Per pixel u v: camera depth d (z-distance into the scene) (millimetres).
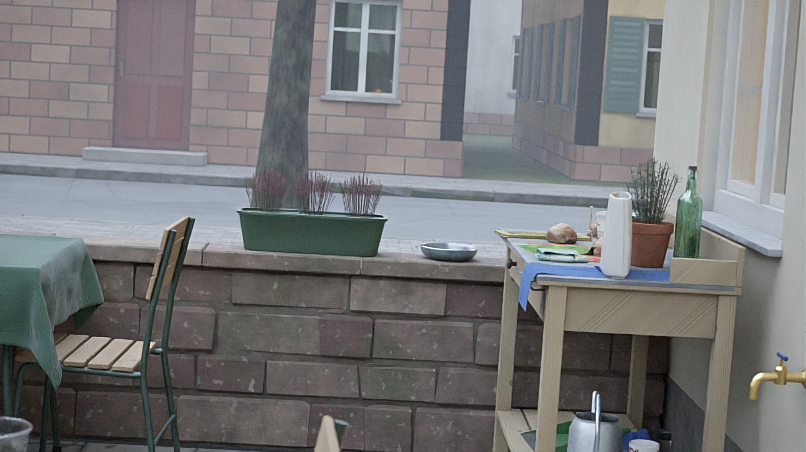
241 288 5341
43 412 4997
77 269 5005
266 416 5395
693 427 4986
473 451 5427
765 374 3775
